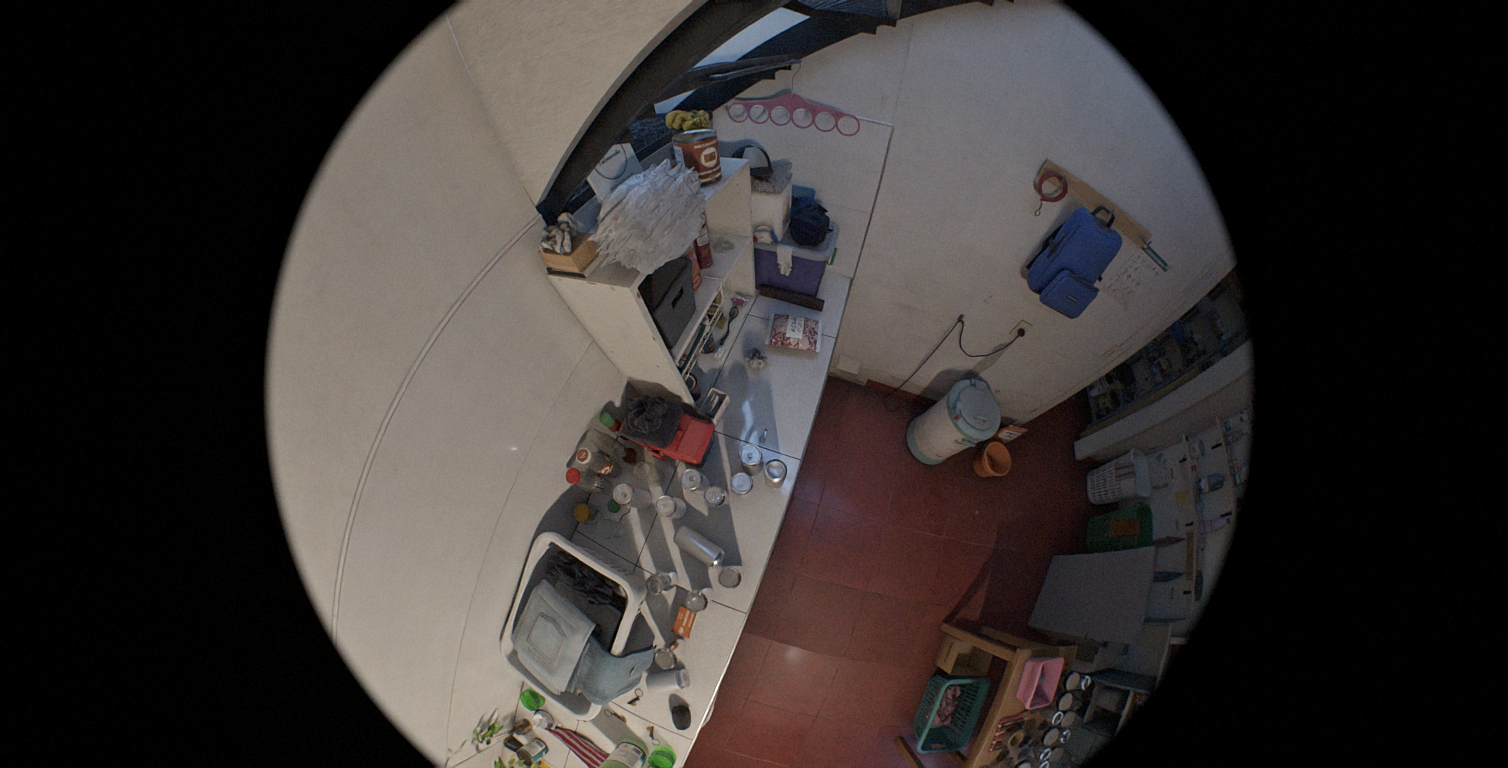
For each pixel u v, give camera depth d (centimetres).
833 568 157.3
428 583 31.2
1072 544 142.9
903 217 95.2
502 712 42.7
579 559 66.0
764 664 131.5
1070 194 52.8
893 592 147.9
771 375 109.2
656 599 75.6
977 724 92.7
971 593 141.2
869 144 75.7
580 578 62.3
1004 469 162.9
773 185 82.4
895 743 95.3
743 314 120.2
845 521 169.8
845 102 65.7
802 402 104.2
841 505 174.4
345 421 17.6
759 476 93.0
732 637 70.6
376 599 18.2
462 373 39.1
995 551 151.7
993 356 134.3
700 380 106.9
